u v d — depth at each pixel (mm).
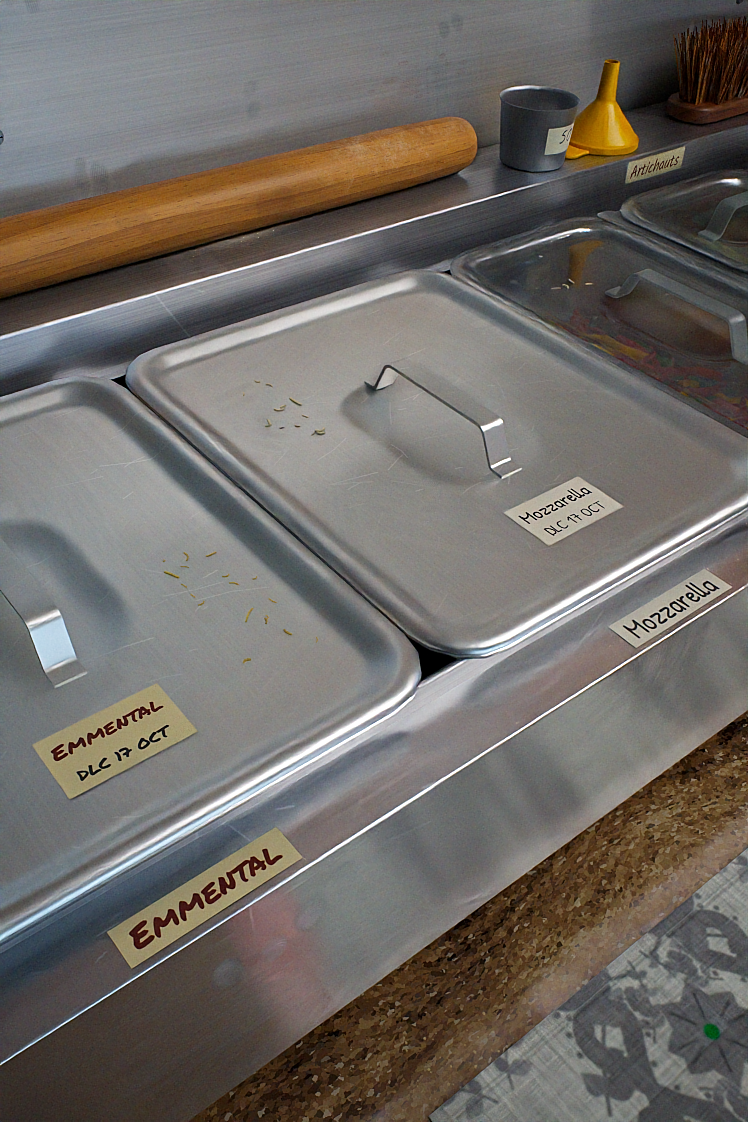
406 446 618
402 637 478
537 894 648
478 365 684
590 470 599
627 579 524
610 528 559
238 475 569
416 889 487
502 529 555
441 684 476
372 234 761
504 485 585
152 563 523
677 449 619
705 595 540
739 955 621
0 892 381
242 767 419
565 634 515
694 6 989
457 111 875
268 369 670
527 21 871
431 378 623
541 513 566
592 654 505
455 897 523
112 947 381
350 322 722
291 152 747
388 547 540
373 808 432
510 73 890
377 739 460
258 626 492
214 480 563
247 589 511
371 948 491
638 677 520
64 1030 362
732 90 974
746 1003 598
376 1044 574
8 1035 356
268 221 741
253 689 462
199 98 724
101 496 563
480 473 599
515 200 836
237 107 746
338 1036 576
